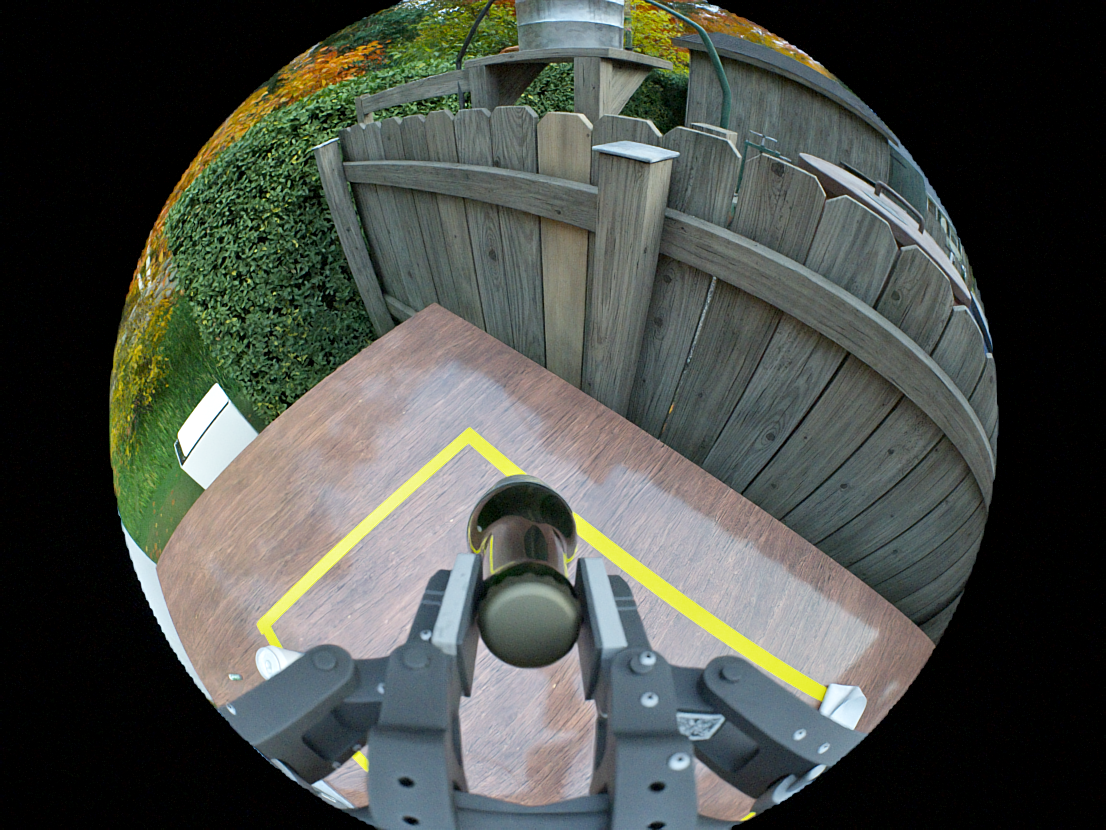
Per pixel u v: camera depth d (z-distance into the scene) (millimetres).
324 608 517
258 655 316
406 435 741
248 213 1020
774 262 478
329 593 535
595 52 440
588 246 772
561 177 675
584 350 1024
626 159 442
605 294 662
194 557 526
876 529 640
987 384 223
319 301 1576
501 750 392
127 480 1357
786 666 439
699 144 451
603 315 702
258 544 576
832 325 467
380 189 1136
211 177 685
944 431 361
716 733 54
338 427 756
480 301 1218
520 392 804
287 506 634
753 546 581
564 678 469
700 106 2314
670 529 612
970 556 313
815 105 1492
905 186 1506
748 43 1663
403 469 692
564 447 719
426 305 1524
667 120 3008
